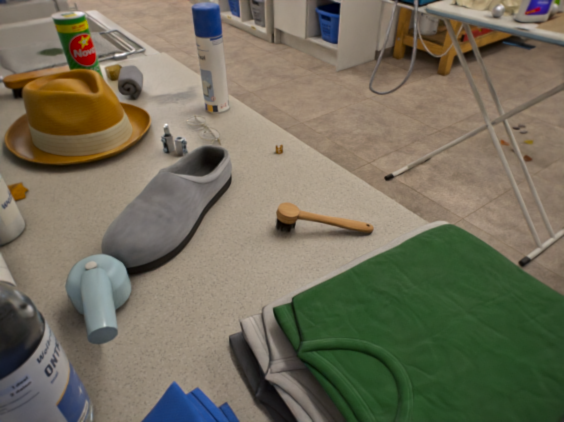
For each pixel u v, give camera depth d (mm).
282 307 460
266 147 830
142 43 1330
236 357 470
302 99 3103
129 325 512
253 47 4004
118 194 718
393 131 2708
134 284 562
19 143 846
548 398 373
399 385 393
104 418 427
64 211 685
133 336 500
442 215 2057
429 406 375
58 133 787
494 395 378
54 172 773
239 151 820
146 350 485
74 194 720
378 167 2391
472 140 2602
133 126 902
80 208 690
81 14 936
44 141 806
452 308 457
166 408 373
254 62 3700
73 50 948
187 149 815
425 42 3429
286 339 453
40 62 1174
